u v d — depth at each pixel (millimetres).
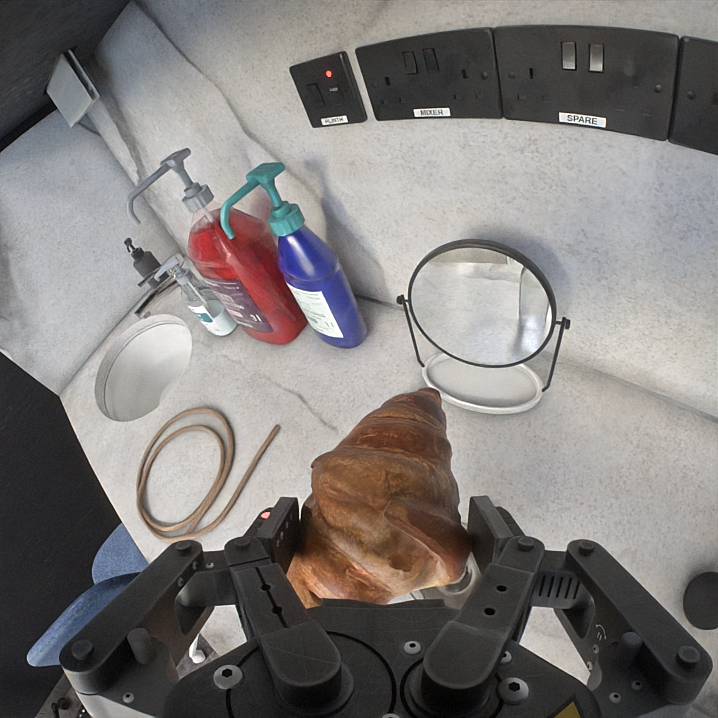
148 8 319
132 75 464
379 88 302
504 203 344
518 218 348
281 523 120
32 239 688
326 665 50
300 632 58
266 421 579
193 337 786
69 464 967
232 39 328
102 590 591
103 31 370
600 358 422
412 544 117
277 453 537
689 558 274
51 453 906
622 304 339
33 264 714
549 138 256
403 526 110
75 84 407
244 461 547
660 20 122
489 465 428
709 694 181
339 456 136
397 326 608
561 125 239
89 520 1071
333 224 549
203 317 699
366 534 117
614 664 51
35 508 887
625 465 364
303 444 532
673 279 272
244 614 78
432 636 65
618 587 67
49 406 870
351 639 65
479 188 348
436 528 112
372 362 581
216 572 95
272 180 404
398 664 58
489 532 110
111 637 57
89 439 712
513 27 187
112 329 967
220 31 323
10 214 617
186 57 383
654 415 381
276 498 493
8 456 787
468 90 256
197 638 1162
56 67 387
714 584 234
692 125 159
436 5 207
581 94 201
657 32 127
